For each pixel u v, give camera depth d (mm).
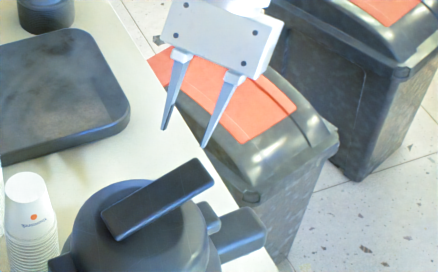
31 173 1019
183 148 1292
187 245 794
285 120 1899
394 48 2044
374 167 2402
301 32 2219
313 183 2012
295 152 1882
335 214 2331
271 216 1979
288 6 2199
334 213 2334
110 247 793
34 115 1300
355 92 2219
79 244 808
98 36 1463
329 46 2150
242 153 1841
